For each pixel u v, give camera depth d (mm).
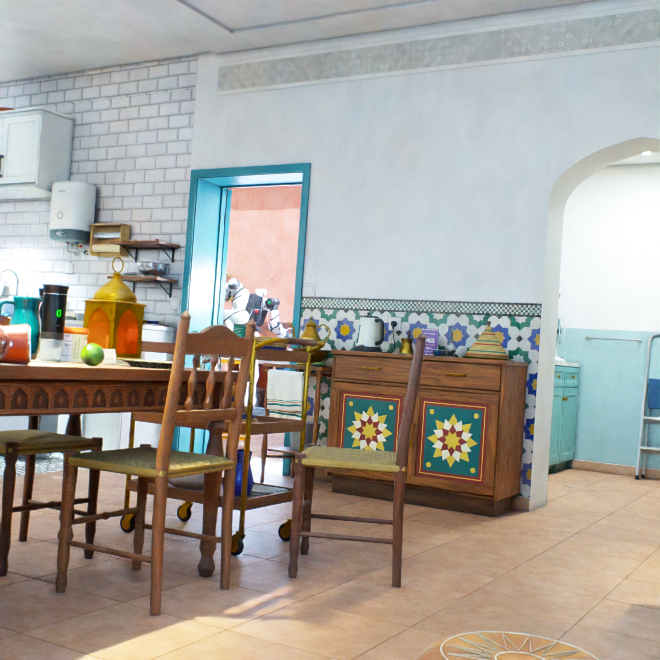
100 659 2252
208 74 6399
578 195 7555
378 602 2956
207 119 6380
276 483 5482
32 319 2820
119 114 6828
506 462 4835
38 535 3608
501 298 5195
